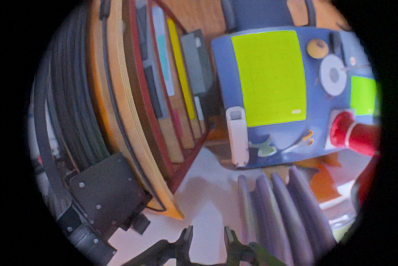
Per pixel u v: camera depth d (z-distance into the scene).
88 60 0.188
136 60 0.291
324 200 0.230
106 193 0.147
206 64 0.848
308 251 0.081
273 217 0.209
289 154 0.427
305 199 0.215
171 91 0.642
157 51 0.409
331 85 0.266
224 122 1.205
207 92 0.925
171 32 0.674
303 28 0.241
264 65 0.347
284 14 0.356
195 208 0.457
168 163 0.403
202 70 0.873
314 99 0.324
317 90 0.309
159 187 0.245
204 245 0.268
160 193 0.255
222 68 0.396
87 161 0.136
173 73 0.605
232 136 0.425
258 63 0.351
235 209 0.405
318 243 0.093
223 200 0.474
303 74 0.309
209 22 0.880
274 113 0.393
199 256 0.227
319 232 0.108
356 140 0.182
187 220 0.393
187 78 0.784
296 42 0.274
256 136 0.446
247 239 0.170
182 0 0.824
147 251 0.051
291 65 0.314
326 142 0.338
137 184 0.229
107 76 0.167
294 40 0.274
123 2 0.226
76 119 0.124
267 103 0.390
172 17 0.552
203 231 0.329
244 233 0.190
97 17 0.136
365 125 0.149
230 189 0.536
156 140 0.362
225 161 0.799
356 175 0.218
